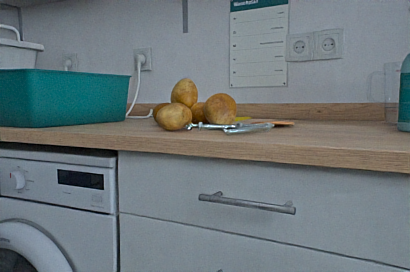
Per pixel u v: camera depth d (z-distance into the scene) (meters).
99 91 1.094
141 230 0.799
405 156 0.517
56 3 1.714
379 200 0.566
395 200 0.556
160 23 1.454
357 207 0.581
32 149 0.985
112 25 1.571
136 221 0.803
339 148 0.556
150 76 1.503
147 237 0.792
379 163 0.532
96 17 1.609
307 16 1.184
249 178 0.664
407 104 0.750
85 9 1.635
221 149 0.651
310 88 1.199
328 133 0.756
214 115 0.849
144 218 0.792
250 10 1.266
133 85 1.549
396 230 0.559
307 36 1.179
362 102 1.131
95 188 0.854
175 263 0.762
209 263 0.722
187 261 0.747
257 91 1.286
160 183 0.762
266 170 0.647
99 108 1.103
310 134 0.741
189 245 0.741
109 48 1.592
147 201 0.783
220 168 0.691
